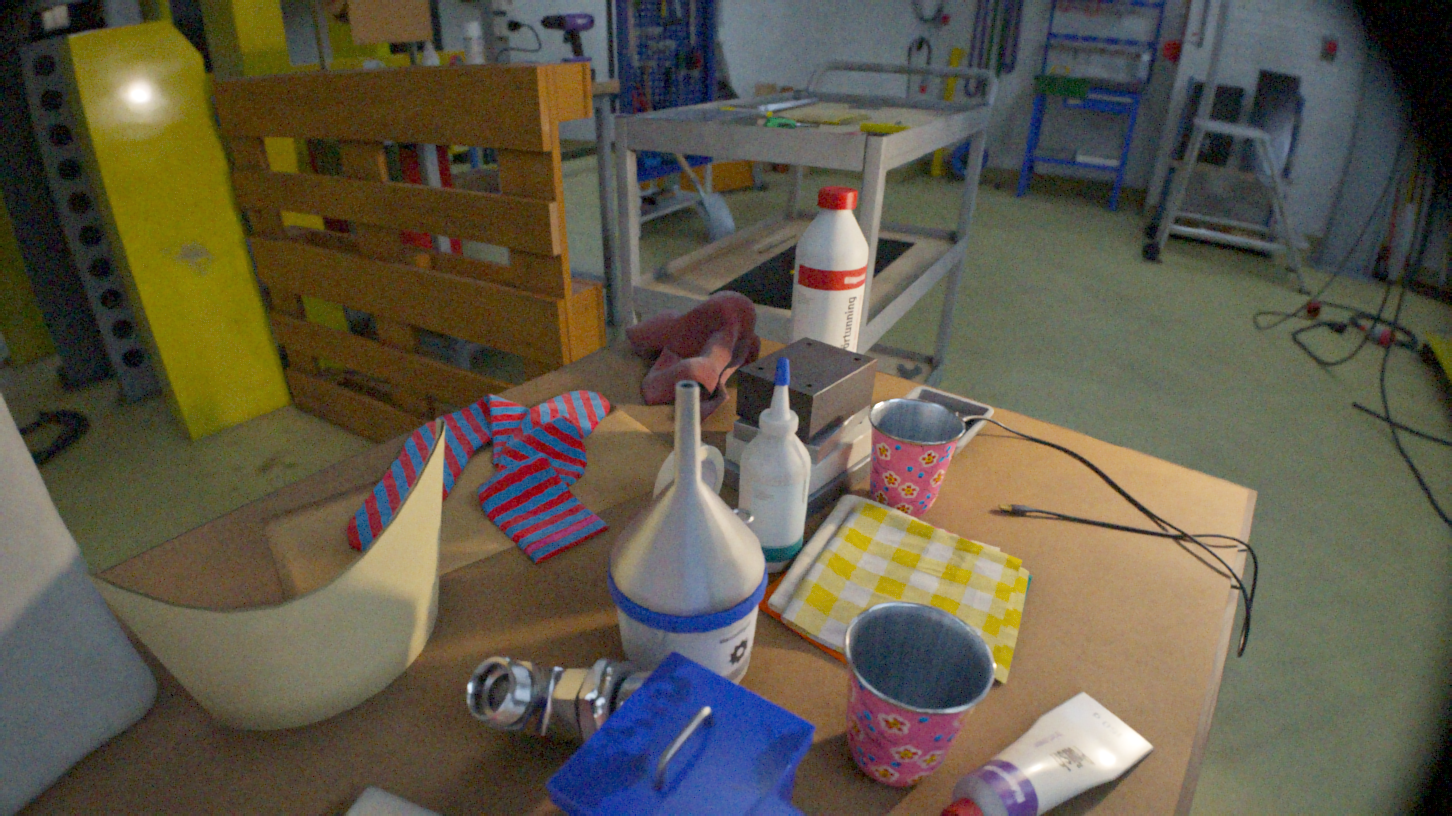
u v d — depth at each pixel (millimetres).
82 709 418
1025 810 377
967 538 635
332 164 1969
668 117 1354
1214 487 699
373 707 478
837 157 1115
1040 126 5119
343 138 1539
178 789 415
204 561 609
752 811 264
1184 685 483
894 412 668
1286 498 1793
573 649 525
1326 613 1412
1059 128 5211
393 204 1546
